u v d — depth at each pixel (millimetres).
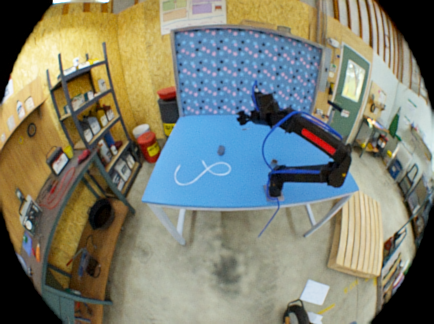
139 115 2190
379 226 704
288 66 908
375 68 967
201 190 642
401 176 1041
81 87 914
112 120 1271
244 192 628
